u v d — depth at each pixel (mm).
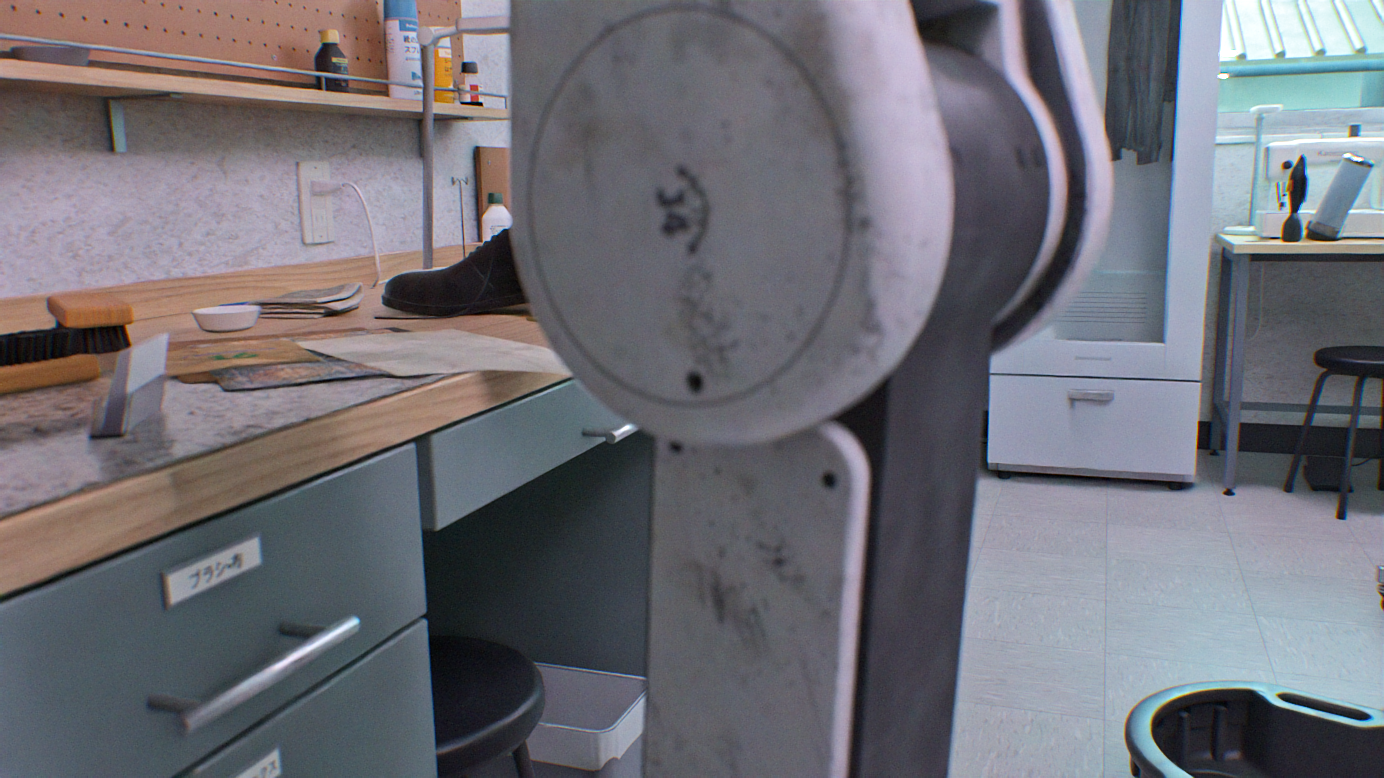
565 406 1154
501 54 2293
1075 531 3179
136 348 740
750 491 433
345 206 1845
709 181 358
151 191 1470
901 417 413
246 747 736
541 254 403
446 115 1924
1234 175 3890
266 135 1666
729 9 344
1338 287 3844
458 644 1340
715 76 350
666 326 376
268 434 749
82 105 1366
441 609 1813
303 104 1594
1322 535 3099
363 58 1836
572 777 1502
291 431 762
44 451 703
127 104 1429
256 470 731
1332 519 3237
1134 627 2505
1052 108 505
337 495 814
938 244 347
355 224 1871
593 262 390
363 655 861
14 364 911
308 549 786
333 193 1815
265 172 1667
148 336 1263
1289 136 3803
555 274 401
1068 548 3038
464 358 1027
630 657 1711
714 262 361
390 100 1747
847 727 431
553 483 1703
